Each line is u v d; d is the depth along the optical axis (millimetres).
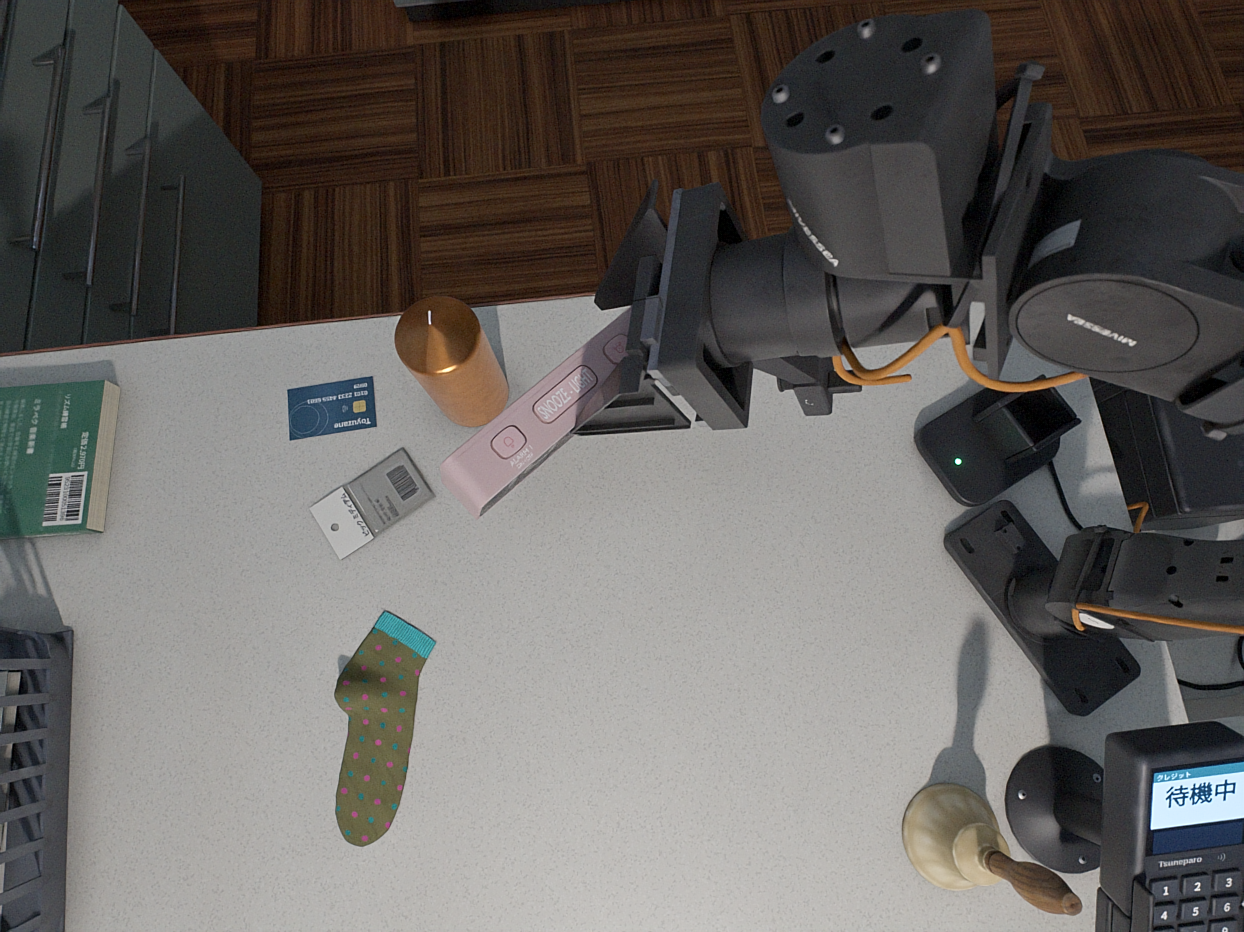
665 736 577
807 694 584
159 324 1198
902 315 269
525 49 1863
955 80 195
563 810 563
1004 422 588
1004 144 220
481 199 1745
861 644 594
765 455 637
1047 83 1822
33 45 971
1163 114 1795
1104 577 459
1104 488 627
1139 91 1814
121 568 616
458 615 603
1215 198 211
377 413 651
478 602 606
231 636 600
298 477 636
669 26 1878
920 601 603
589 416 348
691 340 289
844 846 555
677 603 604
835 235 234
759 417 647
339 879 552
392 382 658
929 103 193
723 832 558
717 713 581
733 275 296
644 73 1839
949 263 226
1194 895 433
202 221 1367
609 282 393
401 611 604
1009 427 586
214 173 1430
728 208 327
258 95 1833
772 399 651
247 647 598
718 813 562
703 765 571
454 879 551
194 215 1341
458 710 583
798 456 637
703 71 1839
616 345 393
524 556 616
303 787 569
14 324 894
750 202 1737
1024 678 586
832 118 209
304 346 669
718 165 1765
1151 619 402
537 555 616
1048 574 550
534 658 594
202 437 646
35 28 977
